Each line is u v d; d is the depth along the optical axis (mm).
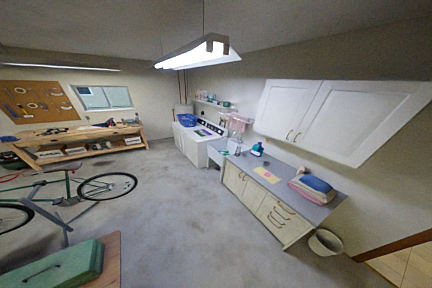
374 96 773
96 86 2792
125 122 3170
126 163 2864
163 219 1742
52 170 1324
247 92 1982
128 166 2768
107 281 778
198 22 931
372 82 763
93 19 945
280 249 1471
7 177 2355
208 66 2635
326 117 994
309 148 1159
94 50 2030
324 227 1579
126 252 1398
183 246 1466
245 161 1768
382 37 875
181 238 1540
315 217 1052
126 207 1886
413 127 874
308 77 1284
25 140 2187
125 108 3270
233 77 2138
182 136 2886
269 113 1399
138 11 810
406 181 963
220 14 810
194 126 3022
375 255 1233
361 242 1306
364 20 819
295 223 1208
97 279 784
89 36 1342
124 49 1884
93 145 2874
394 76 879
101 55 2465
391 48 859
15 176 2385
